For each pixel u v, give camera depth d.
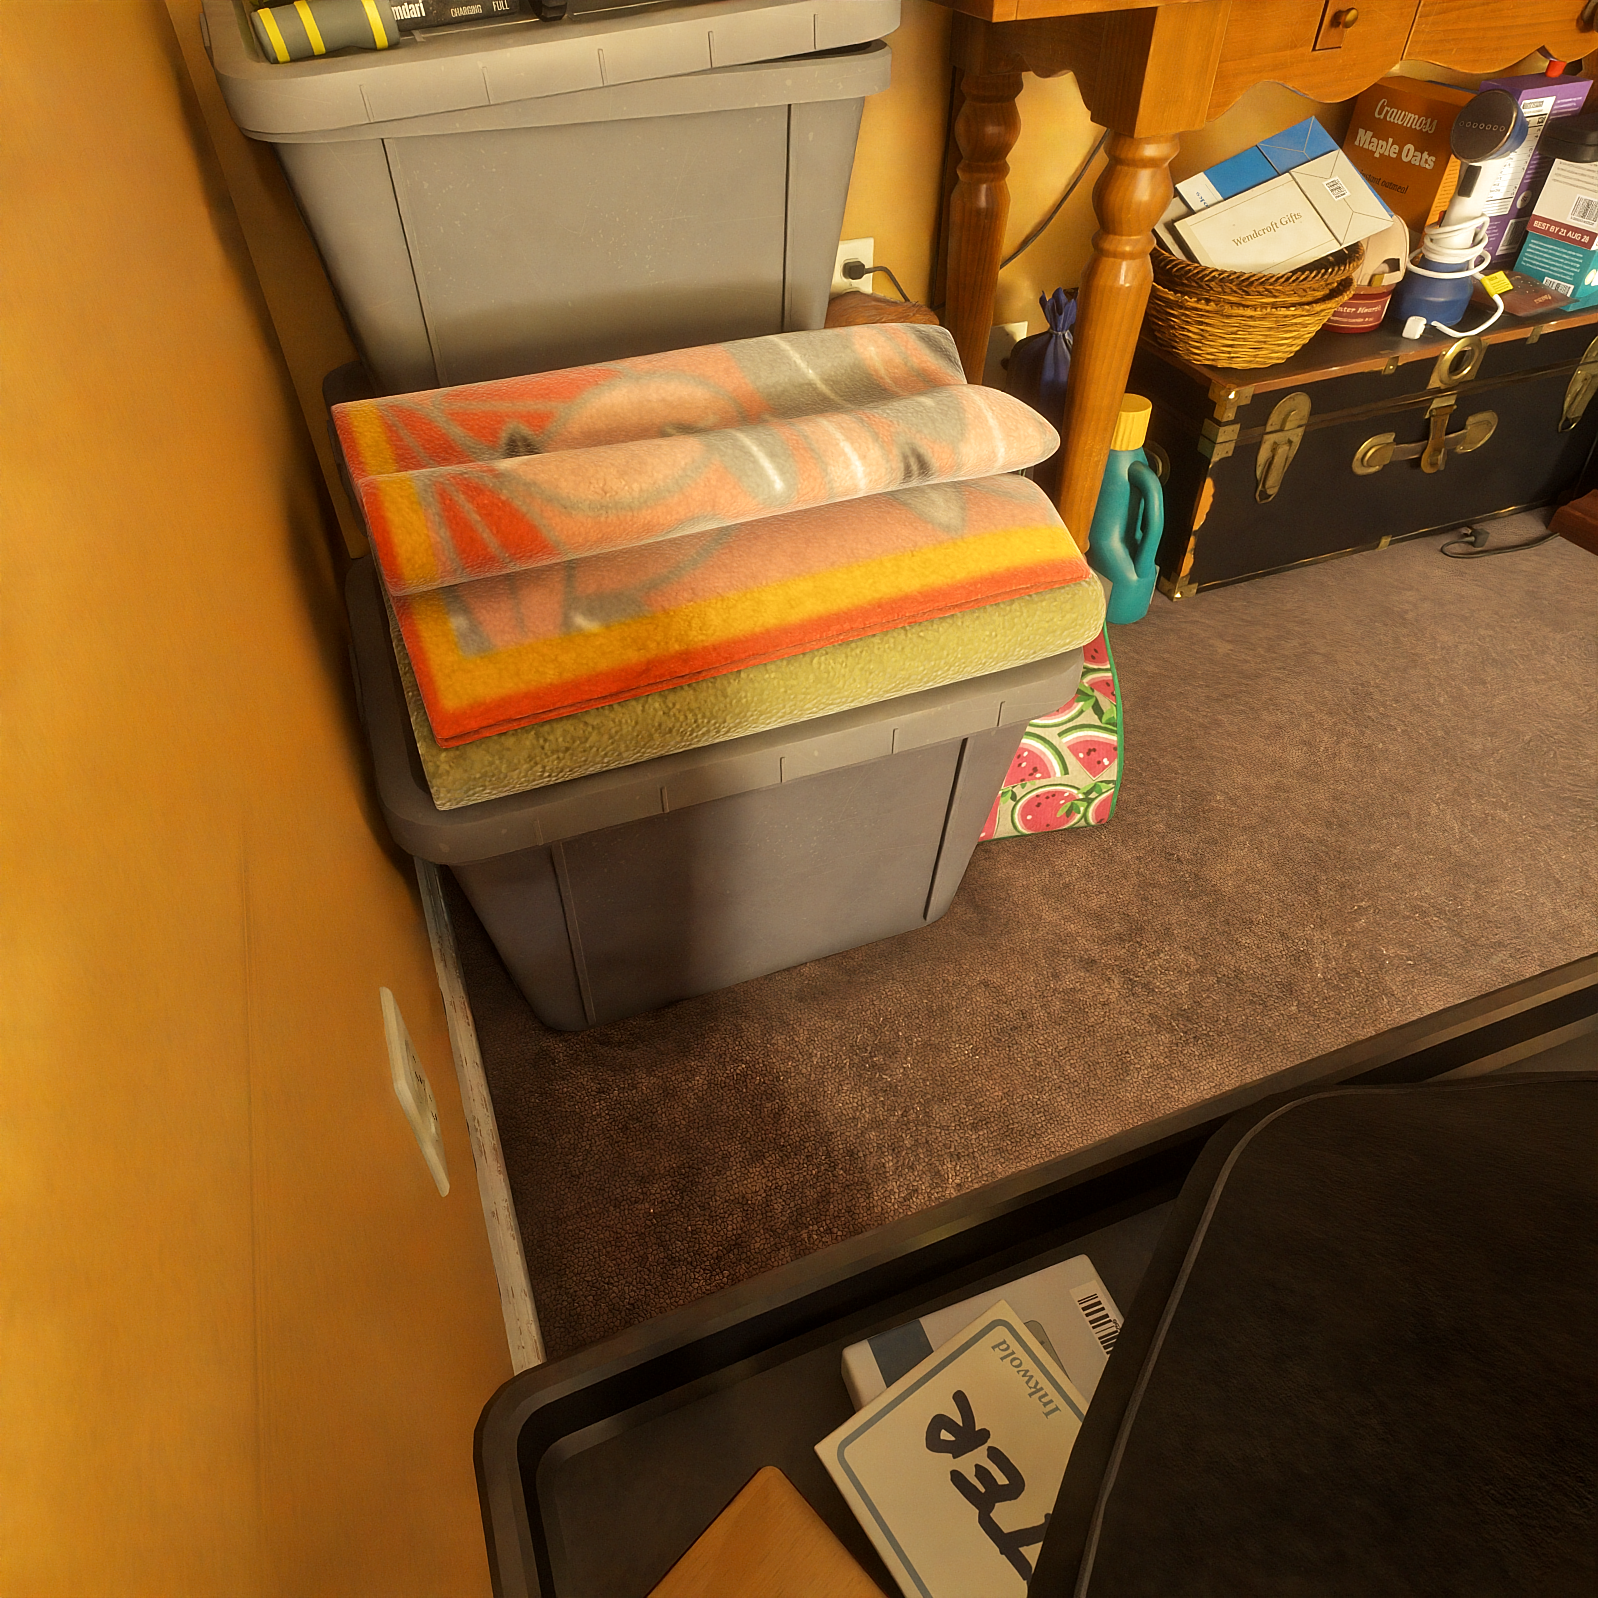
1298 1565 0.127
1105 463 1.431
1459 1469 0.136
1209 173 1.480
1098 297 1.280
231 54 0.899
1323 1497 0.134
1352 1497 0.134
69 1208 0.179
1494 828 1.293
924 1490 0.223
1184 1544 0.129
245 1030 0.311
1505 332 1.554
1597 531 1.717
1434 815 1.310
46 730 0.225
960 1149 0.995
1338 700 1.471
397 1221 0.472
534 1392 0.229
